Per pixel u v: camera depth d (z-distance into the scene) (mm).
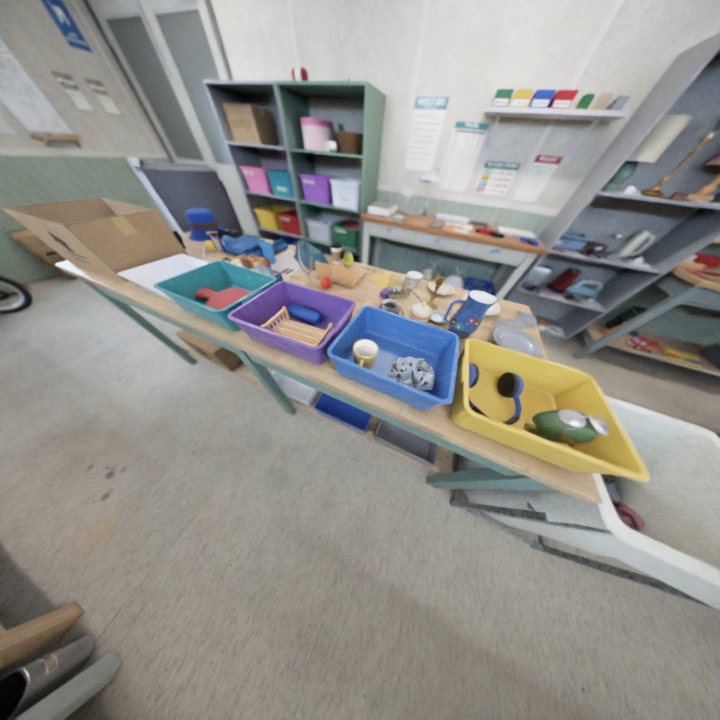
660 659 737
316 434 1224
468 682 677
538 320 2198
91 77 2055
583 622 785
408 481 1083
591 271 1782
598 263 1723
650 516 599
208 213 1131
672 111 1125
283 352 589
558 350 1969
